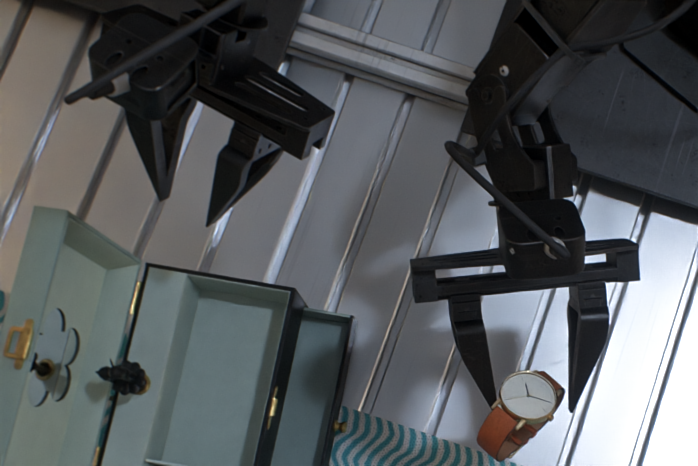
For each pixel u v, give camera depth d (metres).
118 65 0.585
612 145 0.975
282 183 0.999
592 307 0.753
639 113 0.981
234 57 0.702
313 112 0.720
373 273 0.986
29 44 1.018
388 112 1.014
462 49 1.027
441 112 1.015
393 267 0.987
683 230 1.000
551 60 0.679
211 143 1.004
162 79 0.623
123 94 0.629
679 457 0.962
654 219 1.002
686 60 0.982
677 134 0.978
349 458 0.954
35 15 1.023
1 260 0.980
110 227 0.988
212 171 1.000
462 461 0.955
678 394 0.972
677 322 0.997
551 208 0.672
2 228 0.995
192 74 0.649
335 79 1.019
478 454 0.957
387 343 0.987
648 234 0.999
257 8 0.705
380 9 1.033
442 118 1.014
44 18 1.023
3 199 0.990
